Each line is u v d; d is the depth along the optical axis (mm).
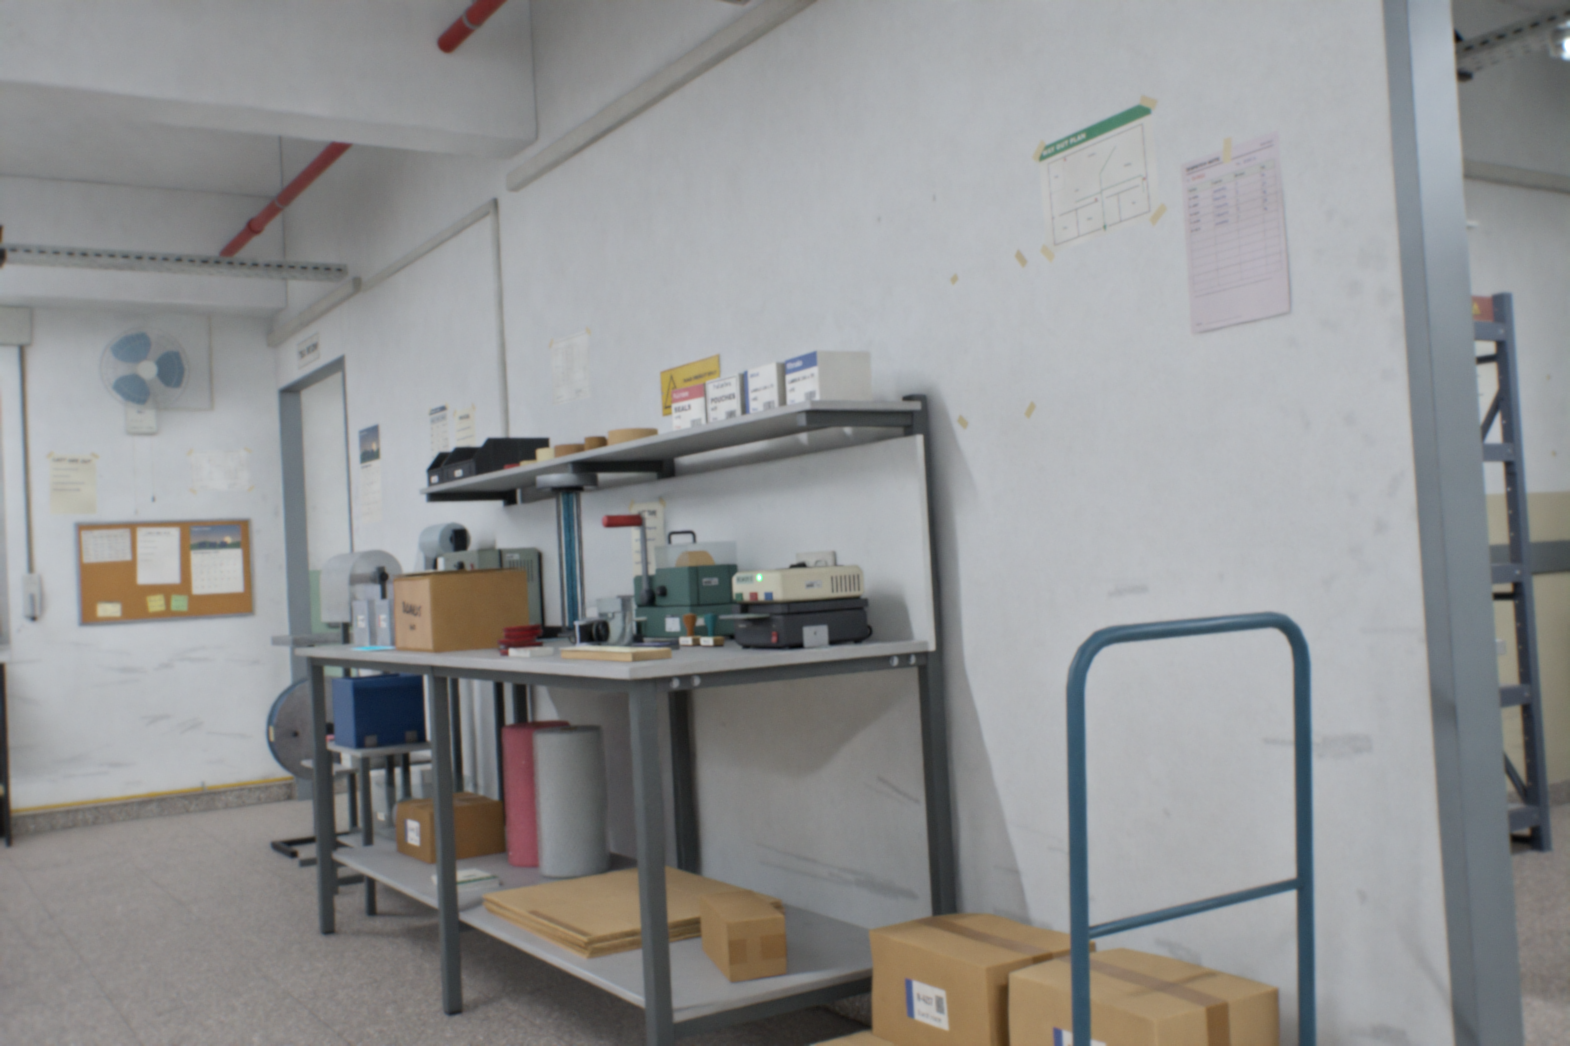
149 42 4313
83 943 4773
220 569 7756
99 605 7440
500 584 3942
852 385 3115
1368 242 2291
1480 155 5724
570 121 4726
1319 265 2368
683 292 4134
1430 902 2235
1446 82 2259
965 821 3159
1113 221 2742
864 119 3391
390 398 6336
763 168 3762
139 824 7297
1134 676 2733
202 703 7684
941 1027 2664
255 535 7872
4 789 6814
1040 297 2916
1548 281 5921
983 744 3102
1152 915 2085
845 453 3357
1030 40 2918
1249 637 2507
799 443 3660
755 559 3700
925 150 3206
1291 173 2408
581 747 4140
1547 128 5979
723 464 3976
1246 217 2485
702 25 4001
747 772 3918
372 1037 3593
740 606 3176
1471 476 2236
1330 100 2341
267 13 4497
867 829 3464
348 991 4020
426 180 5876
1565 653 5837
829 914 3609
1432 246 2217
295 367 7621
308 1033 3655
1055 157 2867
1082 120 2804
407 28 4727
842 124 3465
